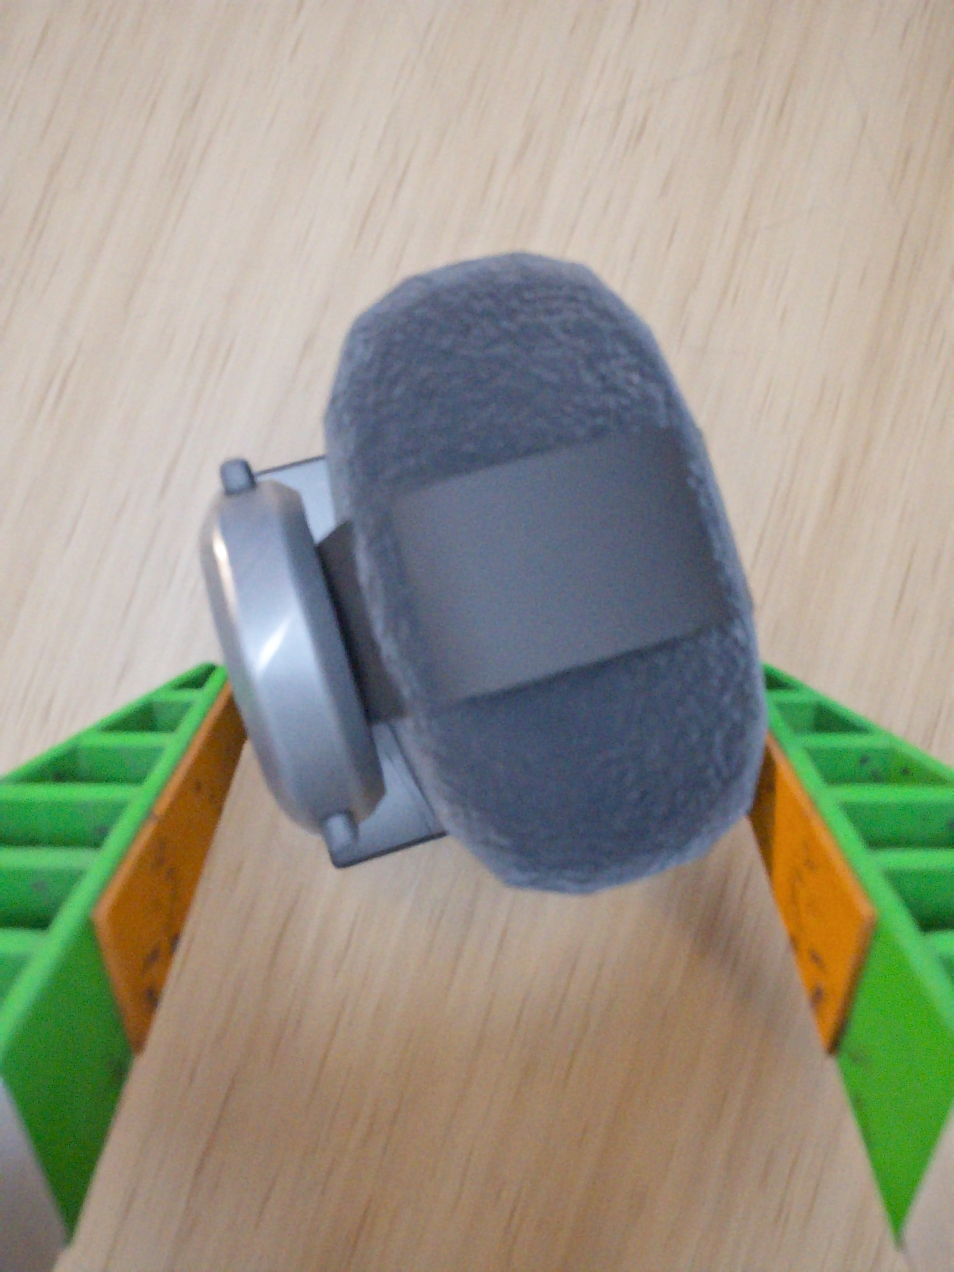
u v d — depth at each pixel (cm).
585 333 9.3
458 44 16.5
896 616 17.0
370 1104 15.3
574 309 9.3
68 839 8.9
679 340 16.7
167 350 15.5
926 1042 6.4
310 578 9.7
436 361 9.1
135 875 7.9
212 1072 15.0
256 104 16.0
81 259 15.4
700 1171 16.0
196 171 15.8
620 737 9.2
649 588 9.0
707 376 16.8
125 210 15.6
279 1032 15.2
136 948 7.9
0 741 14.9
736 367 16.8
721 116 17.1
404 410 9.1
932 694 17.0
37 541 15.1
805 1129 16.3
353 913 15.4
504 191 16.4
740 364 16.9
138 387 15.4
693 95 17.0
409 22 16.4
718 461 16.7
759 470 16.8
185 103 15.8
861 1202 16.3
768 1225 16.1
